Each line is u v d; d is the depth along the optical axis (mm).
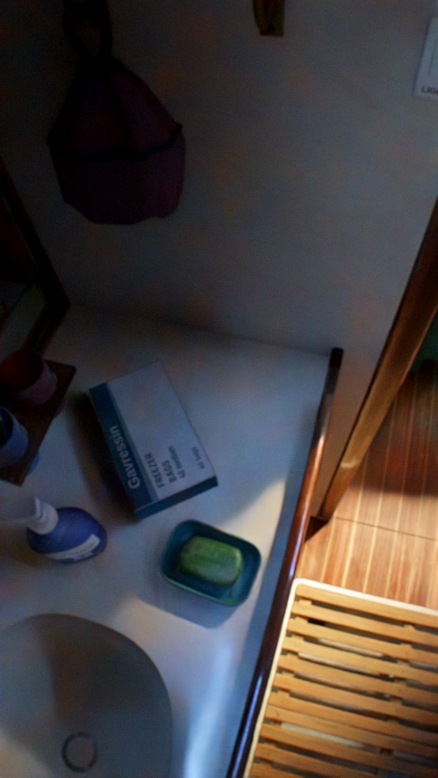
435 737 1138
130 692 638
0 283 793
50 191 585
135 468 612
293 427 677
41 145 523
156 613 566
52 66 432
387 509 1447
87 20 358
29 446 620
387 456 1529
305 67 377
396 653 1248
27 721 621
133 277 695
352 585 1345
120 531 618
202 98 427
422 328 609
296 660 1257
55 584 587
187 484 599
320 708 1194
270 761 1149
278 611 536
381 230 503
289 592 548
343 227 515
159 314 759
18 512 466
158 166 444
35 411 645
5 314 735
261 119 431
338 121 411
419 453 1527
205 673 531
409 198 459
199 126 455
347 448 972
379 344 670
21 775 588
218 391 710
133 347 756
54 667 655
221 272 635
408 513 1436
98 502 638
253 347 744
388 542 1398
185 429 635
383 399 779
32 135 513
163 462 614
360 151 431
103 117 411
